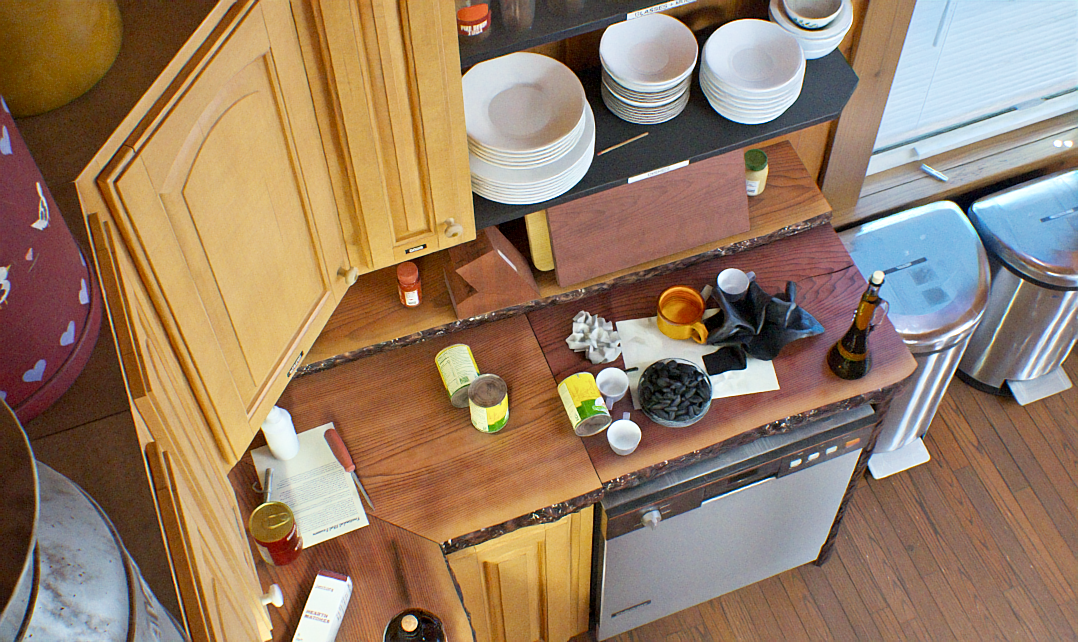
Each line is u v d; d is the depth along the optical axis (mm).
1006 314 3519
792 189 2983
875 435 2960
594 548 2953
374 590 2528
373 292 2841
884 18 2834
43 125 1542
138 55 1600
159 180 1624
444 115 2074
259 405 2122
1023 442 3735
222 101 1709
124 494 1292
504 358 2799
